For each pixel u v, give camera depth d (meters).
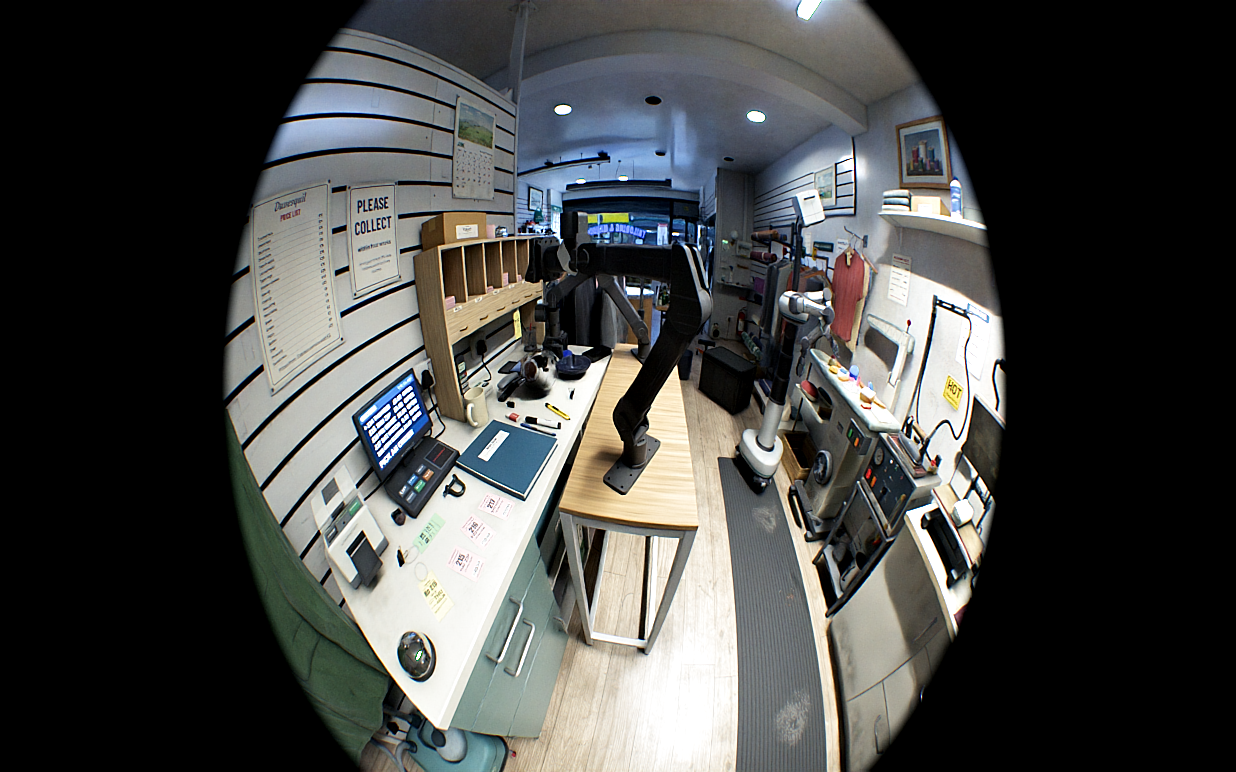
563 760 0.463
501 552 0.436
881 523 0.583
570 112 2.138
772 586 1.060
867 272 1.002
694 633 0.954
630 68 1.173
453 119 0.567
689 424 2.440
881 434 0.687
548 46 1.018
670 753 0.488
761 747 0.386
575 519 0.528
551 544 0.802
